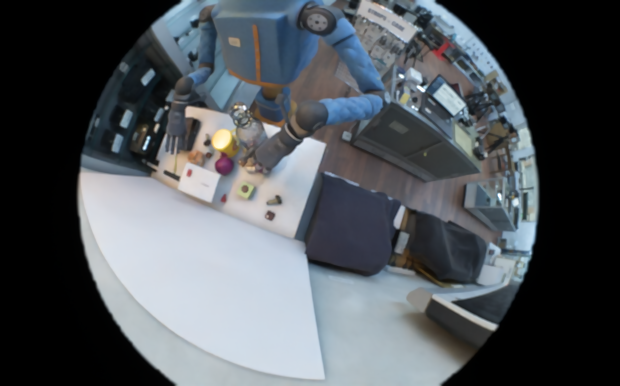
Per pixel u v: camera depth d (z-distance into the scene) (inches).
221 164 21.98
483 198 66.70
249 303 8.03
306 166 25.95
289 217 25.30
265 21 11.32
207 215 19.68
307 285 12.68
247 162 25.16
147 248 7.17
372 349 6.52
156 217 11.64
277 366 4.21
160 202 15.30
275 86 23.74
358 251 20.05
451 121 36.51
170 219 13.07
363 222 23.44
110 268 3.05
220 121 25.07
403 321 10.25
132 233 7.12
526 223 40.47
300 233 30.96
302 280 13.29
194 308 5.53
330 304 11.95
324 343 6.84
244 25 12.17
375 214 25.39
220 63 44.45
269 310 8.09
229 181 24.75
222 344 4.33
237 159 25.04
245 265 12.27
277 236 23.46
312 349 5.82
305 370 4.30
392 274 27.74
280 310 8.44
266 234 22.46
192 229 13.82
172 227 11.92
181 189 19.63
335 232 20.75
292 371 4.10
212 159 24.64
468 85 91.02
